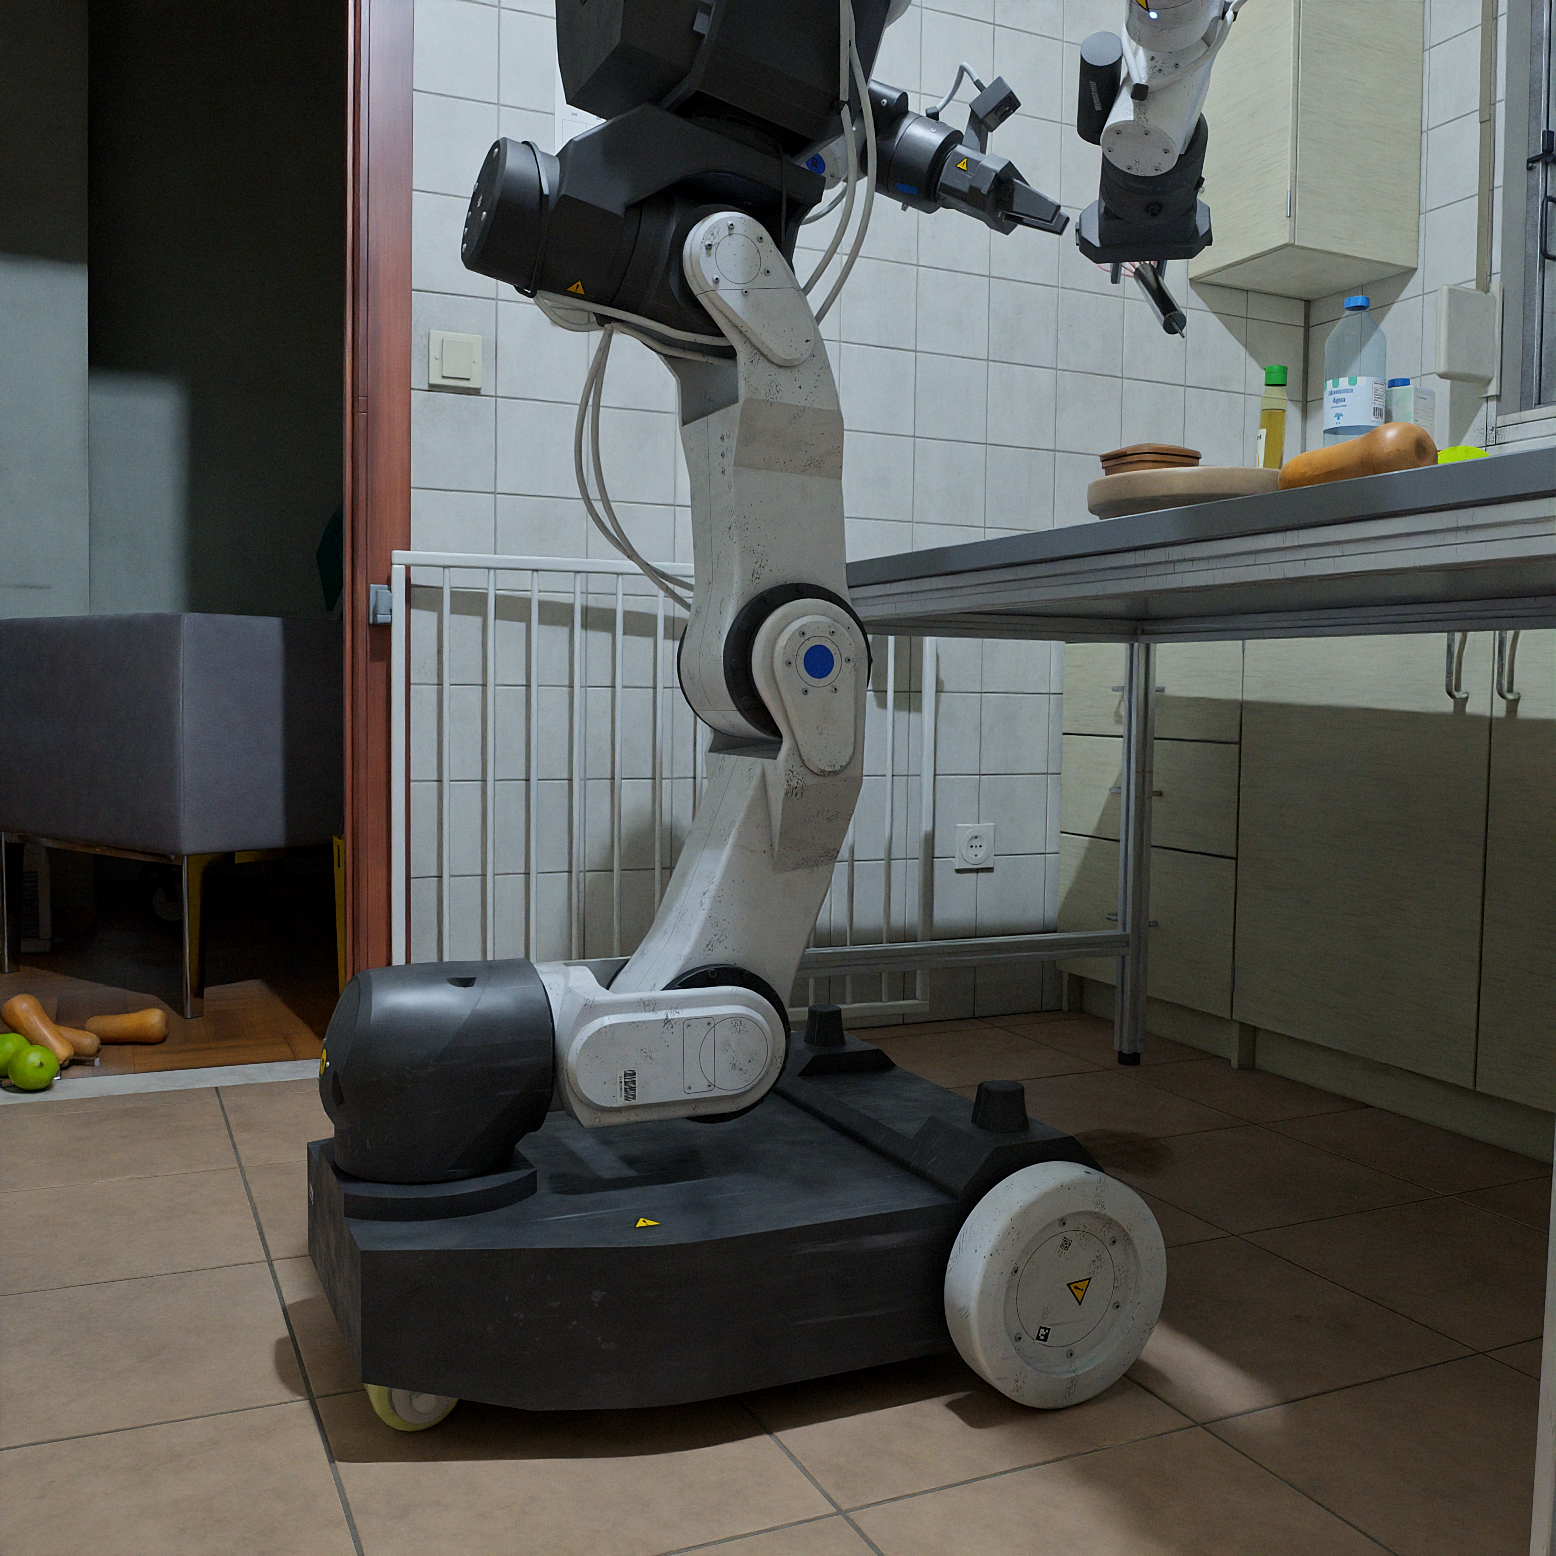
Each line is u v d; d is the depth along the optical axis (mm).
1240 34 2710
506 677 2359
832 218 2547
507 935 2384
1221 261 2768
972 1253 1209
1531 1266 1565
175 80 3931
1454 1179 1852
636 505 2432
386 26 2216
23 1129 1974
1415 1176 1863
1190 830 2469
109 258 3891
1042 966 2822
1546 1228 1679
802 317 1299
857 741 1343
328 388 4145
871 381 2597
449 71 2264
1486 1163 1918
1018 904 2789
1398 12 2691
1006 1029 2672
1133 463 2672
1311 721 2219
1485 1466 1150
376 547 2257
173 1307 1416
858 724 1342
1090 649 2712
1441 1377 1304
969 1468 1144
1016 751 2767
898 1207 1238
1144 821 2399
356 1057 1203
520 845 2384
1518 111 2583
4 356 3366
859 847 2641
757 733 1357
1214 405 2913
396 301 2247
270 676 2734
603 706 2429
